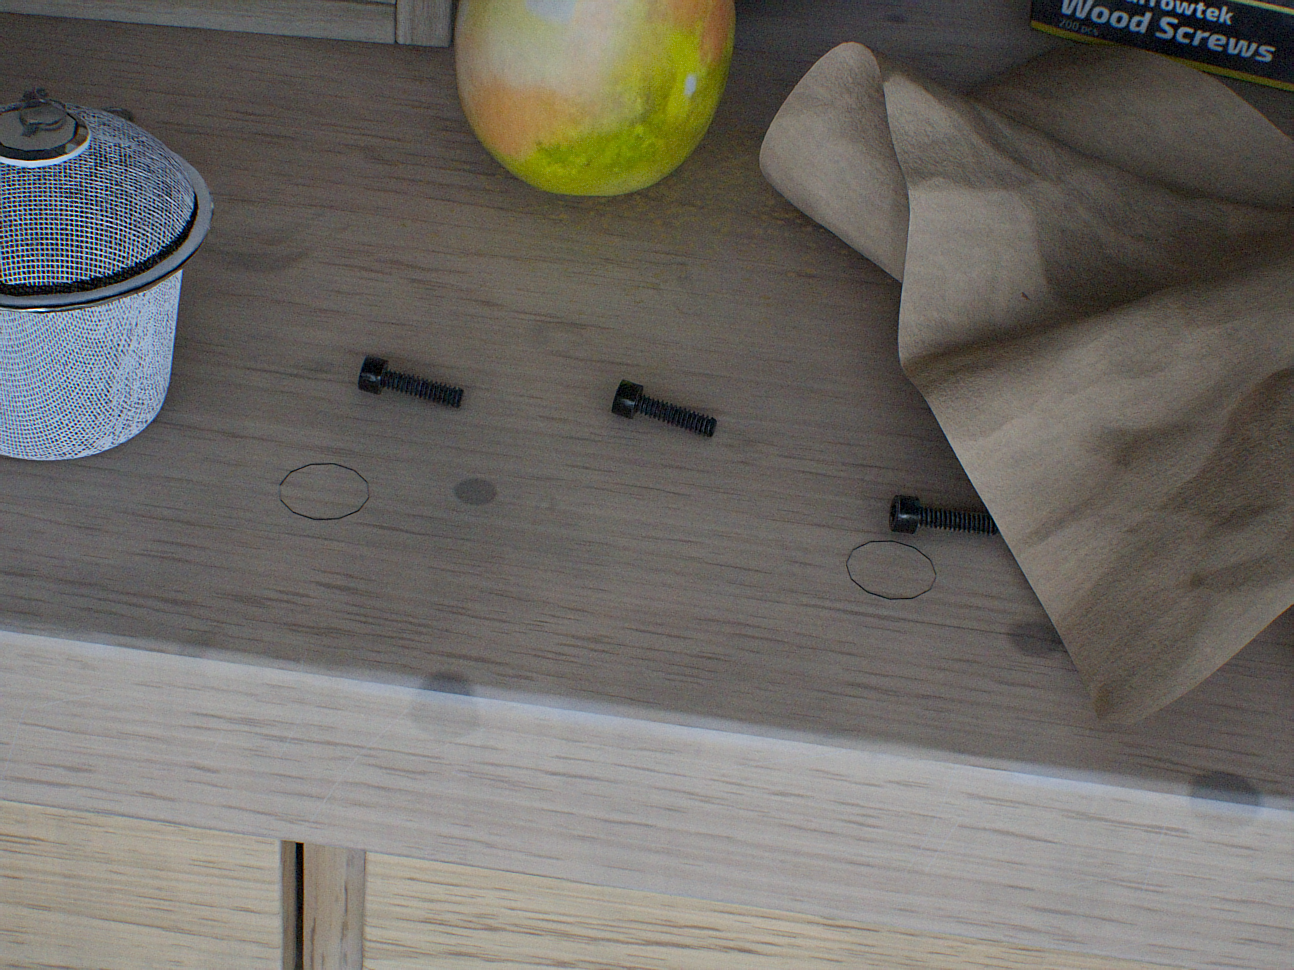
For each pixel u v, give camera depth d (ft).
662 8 1.890
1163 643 1.572
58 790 1.672
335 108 2.119
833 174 1.957
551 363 1.863
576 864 1.664
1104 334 1.775
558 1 1.886
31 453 1.706
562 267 1.963
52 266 1.803
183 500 1.701
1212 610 1.558
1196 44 2.291
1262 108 2.268
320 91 2.138
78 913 2.029
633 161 1.967
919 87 1.931
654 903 1.950
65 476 1.709
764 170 2.009
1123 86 2.186
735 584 1.686
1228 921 1.633
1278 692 1.652
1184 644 1.559
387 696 1.587
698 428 1.803
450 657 1.604
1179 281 1.944
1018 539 1.721
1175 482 1.662
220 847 1.962
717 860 1.648
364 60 2.186
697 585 1.682
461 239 1.981
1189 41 2.291
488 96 1.953
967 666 1.644
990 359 1.792
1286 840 1.583
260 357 1.835
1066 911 1.643
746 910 1.944
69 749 1.646
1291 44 2.262
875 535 1.741
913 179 1.876
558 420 1.809
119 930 2.036
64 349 1.641
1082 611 1.649
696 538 1.720
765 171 2.008
